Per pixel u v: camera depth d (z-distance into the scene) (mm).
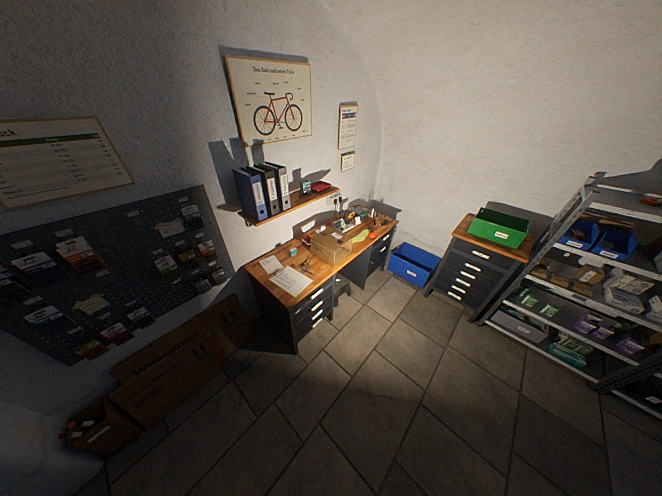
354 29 1573
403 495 1364
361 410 1712
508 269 1876
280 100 1435
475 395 1810
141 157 1074
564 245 1562
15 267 910
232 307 1905
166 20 943
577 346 1963
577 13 1014
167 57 992
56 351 1139
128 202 1114
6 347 1020
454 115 1925
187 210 1252
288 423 1644
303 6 1327
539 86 1409
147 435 1576
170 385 1655
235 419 1655
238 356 2035
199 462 1468
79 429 1348
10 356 1044
